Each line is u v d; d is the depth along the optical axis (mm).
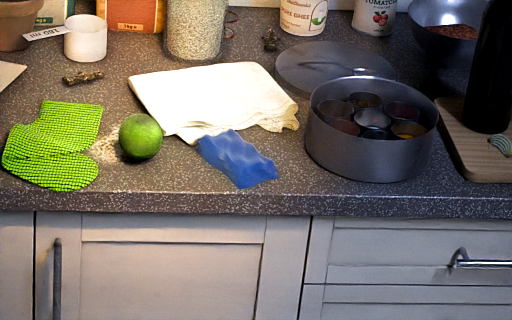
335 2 2415
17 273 1942
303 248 1971
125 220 1911
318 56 2216
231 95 2082
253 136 2014
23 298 1967
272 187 1897
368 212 1917
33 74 2115
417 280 2027
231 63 2170
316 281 2007
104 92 2086
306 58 2205
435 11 2332
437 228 1977
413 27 2238
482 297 2058
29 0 2114
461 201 1924
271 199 1887
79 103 2050
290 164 1955
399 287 2031
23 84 2084
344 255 1994
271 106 2063
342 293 2025
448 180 1957
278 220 1939
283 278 1998
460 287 2043
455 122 2071
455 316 2081
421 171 1965
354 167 1921
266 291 2008
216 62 2208
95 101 2060
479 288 2048
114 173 1890
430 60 2284
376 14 2325
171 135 1994
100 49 2164
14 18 2121
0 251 1917
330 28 2358
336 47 2254
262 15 2378
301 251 1974
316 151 1956
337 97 2056
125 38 2251
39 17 2251
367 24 2339
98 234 1920
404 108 2041
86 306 1995
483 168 1961
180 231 1932
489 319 2091
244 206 1889
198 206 1881
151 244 1946
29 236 1909
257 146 1990
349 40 2324
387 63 2220
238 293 2012
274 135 2022
